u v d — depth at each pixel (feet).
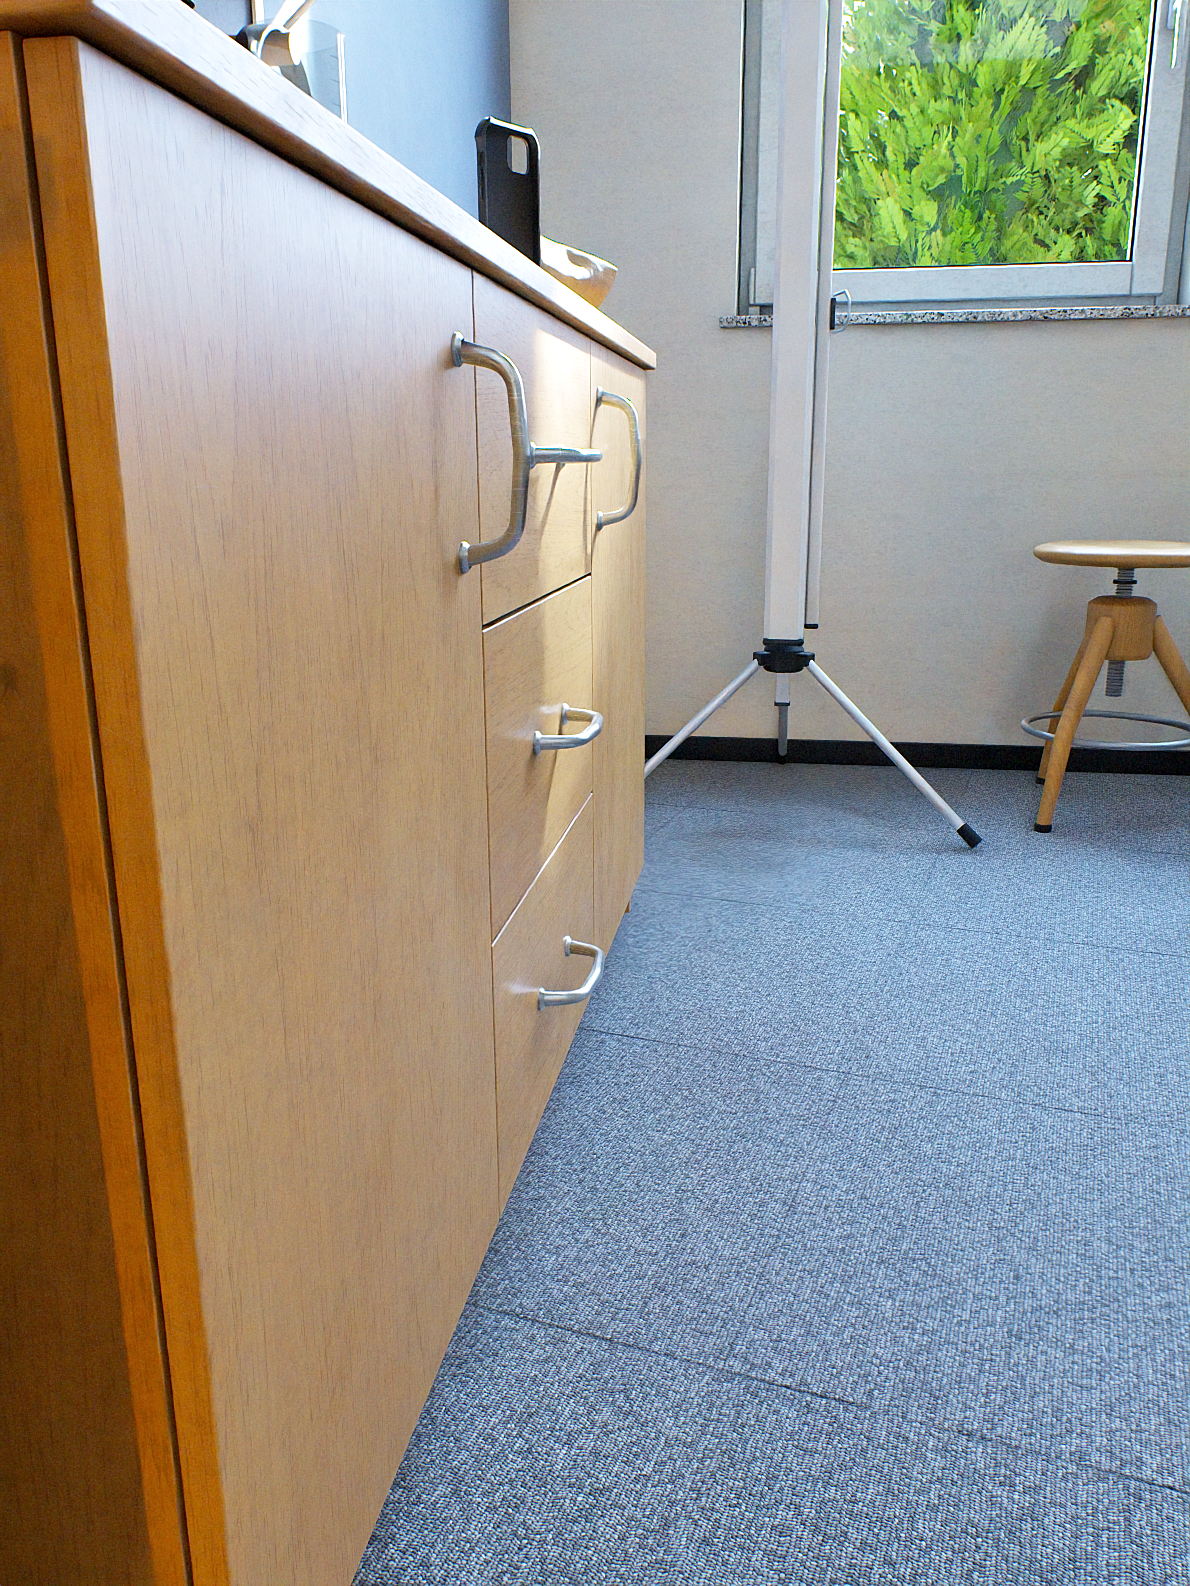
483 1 7.612
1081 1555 2.507
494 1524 2.588
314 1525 1.989
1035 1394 2.941
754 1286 3.334
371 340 2.049
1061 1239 3.529
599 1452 2.776
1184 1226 3.585
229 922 1.608
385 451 2.137
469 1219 2.914
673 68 8.166
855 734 9.091
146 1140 1.525
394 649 2.223
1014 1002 5.084
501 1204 3.244
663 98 8.221
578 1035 4.812
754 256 8.680
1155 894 6.349
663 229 8.427
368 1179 2.188
